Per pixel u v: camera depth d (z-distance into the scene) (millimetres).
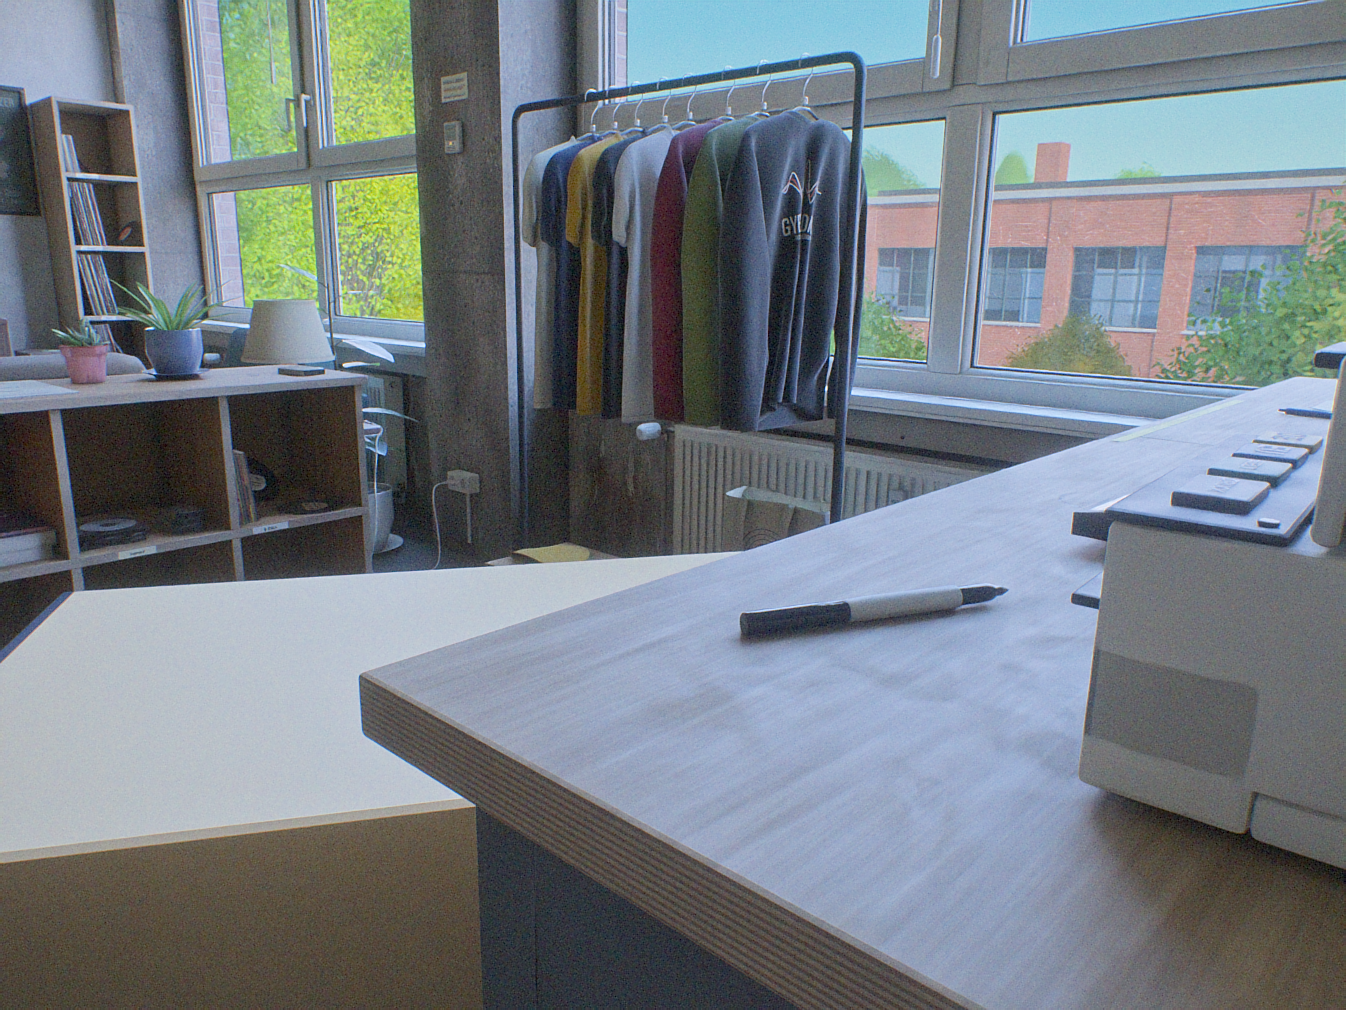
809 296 2311
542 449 3501
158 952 1120
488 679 407
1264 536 272
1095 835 299
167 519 2361
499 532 3513
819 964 258
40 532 2127
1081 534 617
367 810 1020
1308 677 271
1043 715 381
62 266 5075
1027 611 498
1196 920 260
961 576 555
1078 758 347
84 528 2251
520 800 343
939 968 241
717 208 2130
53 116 4793
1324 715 270
